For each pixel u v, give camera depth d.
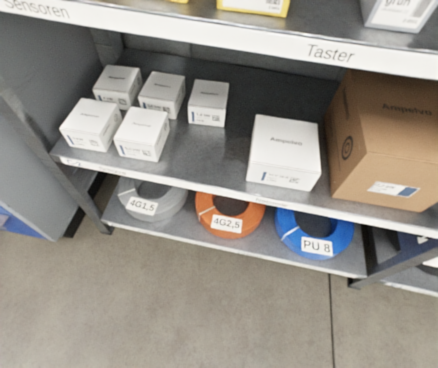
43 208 0.833
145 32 0.328
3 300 0.912
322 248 0.866
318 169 0.551
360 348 0.875
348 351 0.869
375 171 0.498
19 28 0.643
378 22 0.301
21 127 0.562
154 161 0.629
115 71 0.724
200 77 0.822
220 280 0.978
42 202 0.824
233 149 0.662
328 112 0.710
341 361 0.853
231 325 0.896
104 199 1.147
